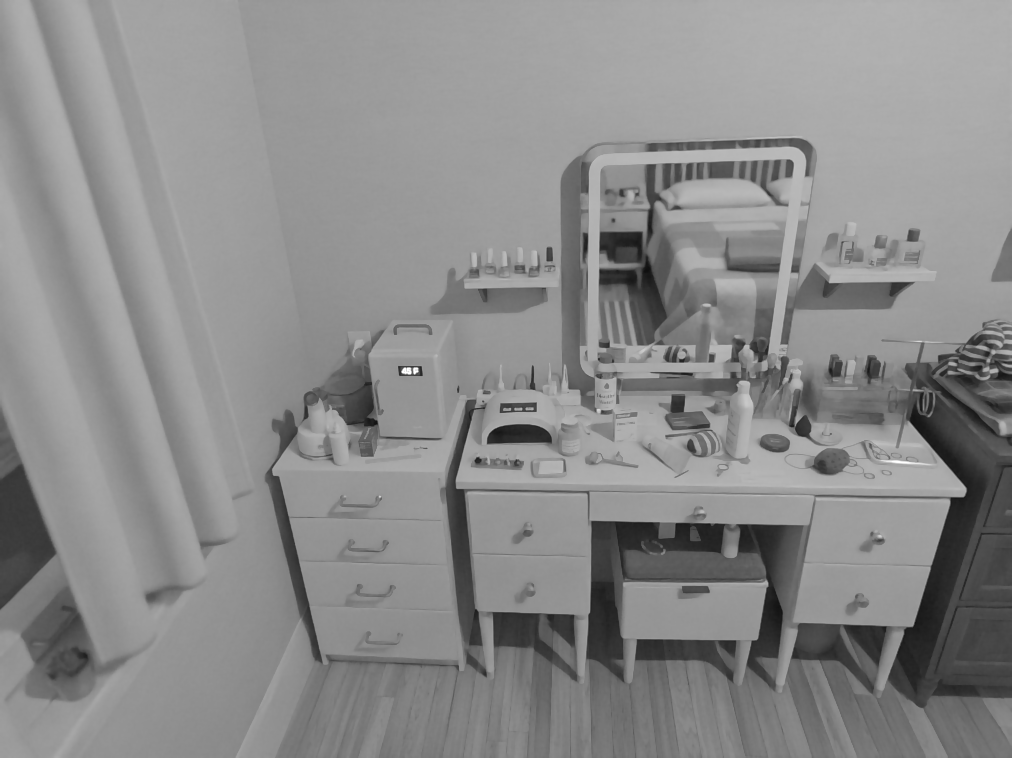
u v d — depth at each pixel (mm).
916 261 1757
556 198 1850
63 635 1218
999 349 1628
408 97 1771
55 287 976
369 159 1852
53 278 970
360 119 1807
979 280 1838
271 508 1895
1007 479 1556
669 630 1908
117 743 1256
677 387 2068
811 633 2061
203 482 1271
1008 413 1580
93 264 968
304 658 2089
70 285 975
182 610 1464
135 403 1065
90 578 1019
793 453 1748
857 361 1822
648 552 1875
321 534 1889
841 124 1701
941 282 1851
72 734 1041
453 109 1773
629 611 1885
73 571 1006
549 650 2163
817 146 1728
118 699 1233
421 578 1926
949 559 1730
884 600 1752
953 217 1773
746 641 1920
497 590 1865
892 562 1697
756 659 2093
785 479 1649
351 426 1986
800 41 1629
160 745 1386
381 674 2113
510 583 1849
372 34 1712
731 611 1862
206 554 1419
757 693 1987
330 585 1973
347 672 2126
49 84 877
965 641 1788
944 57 1615
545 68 1709
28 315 861
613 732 1899
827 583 1745
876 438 1791
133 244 1068
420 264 1971
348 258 1985
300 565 1976
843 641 2136
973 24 1580
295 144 1853
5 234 821
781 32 1624
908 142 1704
